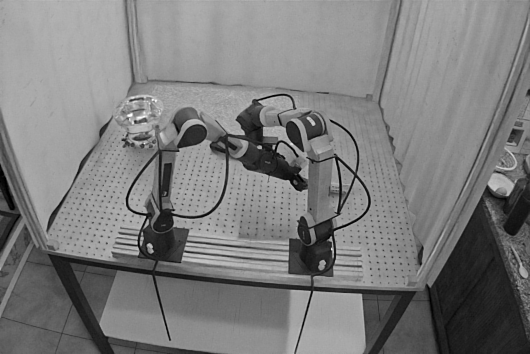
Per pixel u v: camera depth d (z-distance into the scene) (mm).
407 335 1968
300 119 973
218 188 1448
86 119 1494
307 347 1673
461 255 1777
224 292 1864
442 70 1207
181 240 1210
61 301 1982
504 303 1340
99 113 1644
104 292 2061
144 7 1772
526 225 1459
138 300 1792
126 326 1684
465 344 1584
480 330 1481
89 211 1322
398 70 1667
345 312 1813
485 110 920
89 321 1484
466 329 1605
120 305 1761
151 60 1951
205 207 1375
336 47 1856
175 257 1166
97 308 1981
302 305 1834
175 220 1322
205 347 1645
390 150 1679
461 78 1058
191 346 1643
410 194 1439
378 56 1867
